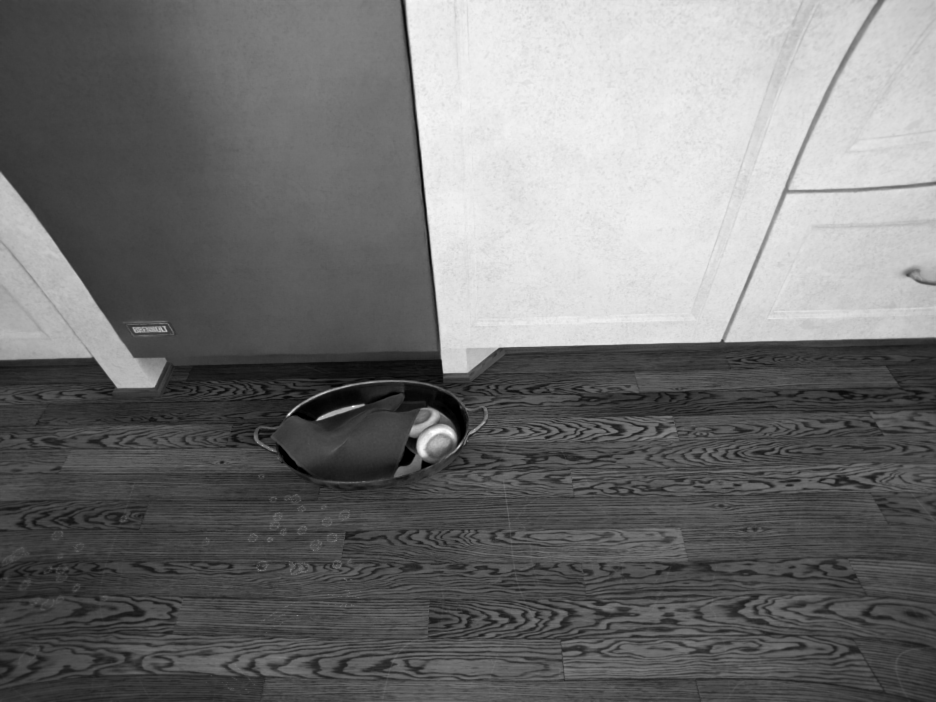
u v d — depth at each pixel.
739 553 0.878
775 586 0.840
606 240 0.876
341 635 0.831
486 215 0.846
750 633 0.798
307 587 0.882
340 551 0.919
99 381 1.207
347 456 1.018
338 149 0.757
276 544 0.933
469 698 0.765
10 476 1.052
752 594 0.834
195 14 0.633
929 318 0.975
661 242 0.877
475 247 0.890
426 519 0.949
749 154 0.759
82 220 0.847
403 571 0.891
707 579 0.854
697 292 0.952
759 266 0.897
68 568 0.921
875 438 1.003
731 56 0.668
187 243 0.878
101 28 0.648
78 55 0.670
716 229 0.857
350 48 0.660
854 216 0.822
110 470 1.049
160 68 0.678
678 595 0.841
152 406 1.151
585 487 0.973
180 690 0.789
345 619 0.846
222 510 0.981
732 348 1.168
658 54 0.669
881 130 0.735
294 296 0.958
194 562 0.919
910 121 0.729
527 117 0.733
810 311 0.977
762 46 0.659
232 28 0.643
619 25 0.646
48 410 1.159
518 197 0.822
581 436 1.043
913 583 0.837
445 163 0.775
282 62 0.672
